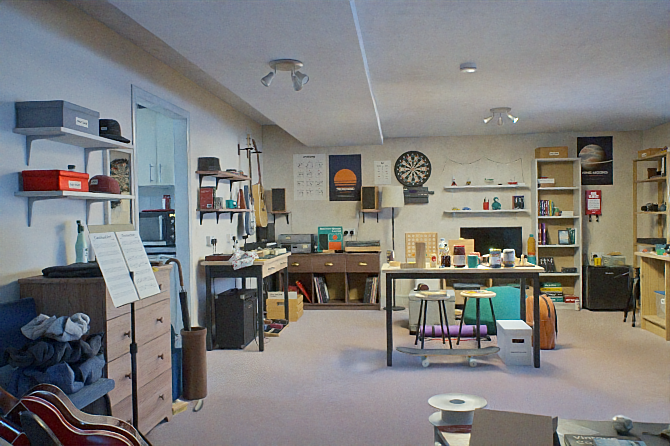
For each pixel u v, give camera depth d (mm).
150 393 3228
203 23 2766
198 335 3893
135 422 2506
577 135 7475
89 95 3495
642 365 4581
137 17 2669
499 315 5700
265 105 4846
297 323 6588
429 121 6424
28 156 2894
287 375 4453
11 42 2794
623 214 7436
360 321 6651
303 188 7856
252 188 6742
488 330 5764
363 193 7541
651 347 5177
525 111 5880
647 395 3839
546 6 2877
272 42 3087
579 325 6219
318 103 4795
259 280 5235
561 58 3861
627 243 7438
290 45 3146
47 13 3085
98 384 2616
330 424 3399
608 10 2948
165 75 4646
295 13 2649
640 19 3095
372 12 2923
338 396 3920
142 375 3131
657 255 5470
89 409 2774
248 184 7169
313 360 4902
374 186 7503
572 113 6045
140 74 4194
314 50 3249
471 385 4121
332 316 7007
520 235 7265
